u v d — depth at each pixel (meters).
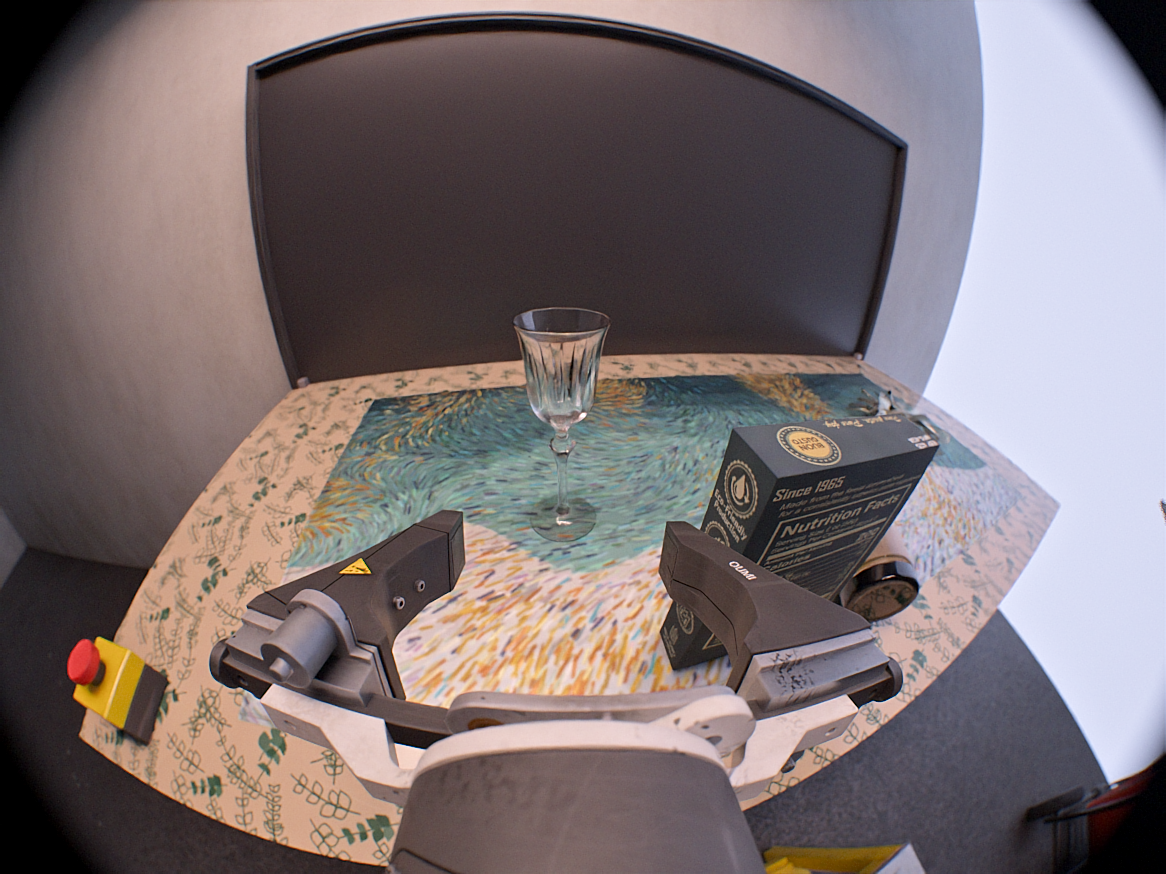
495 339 0.673
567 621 0.257
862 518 0.154
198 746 0.099
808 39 0.413
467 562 0.300
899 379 1.112
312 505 0.340
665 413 0.541
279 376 0.627
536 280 0.627
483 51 0.367
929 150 0.587
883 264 0.727
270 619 0.058
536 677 0.216
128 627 0.139
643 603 0.271
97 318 0.336
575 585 0.286
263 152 0.351
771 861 0.319
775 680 0.061
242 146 0.345
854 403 0.614
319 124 0.363
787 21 0.386
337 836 0.094
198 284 0.451
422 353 0.654
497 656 0.227
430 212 0.514
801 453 0.129
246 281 0.497
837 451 0.131
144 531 0.688
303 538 0.297
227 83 0.246
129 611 0.153
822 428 0.147
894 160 0.557
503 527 0.338
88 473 0.488
